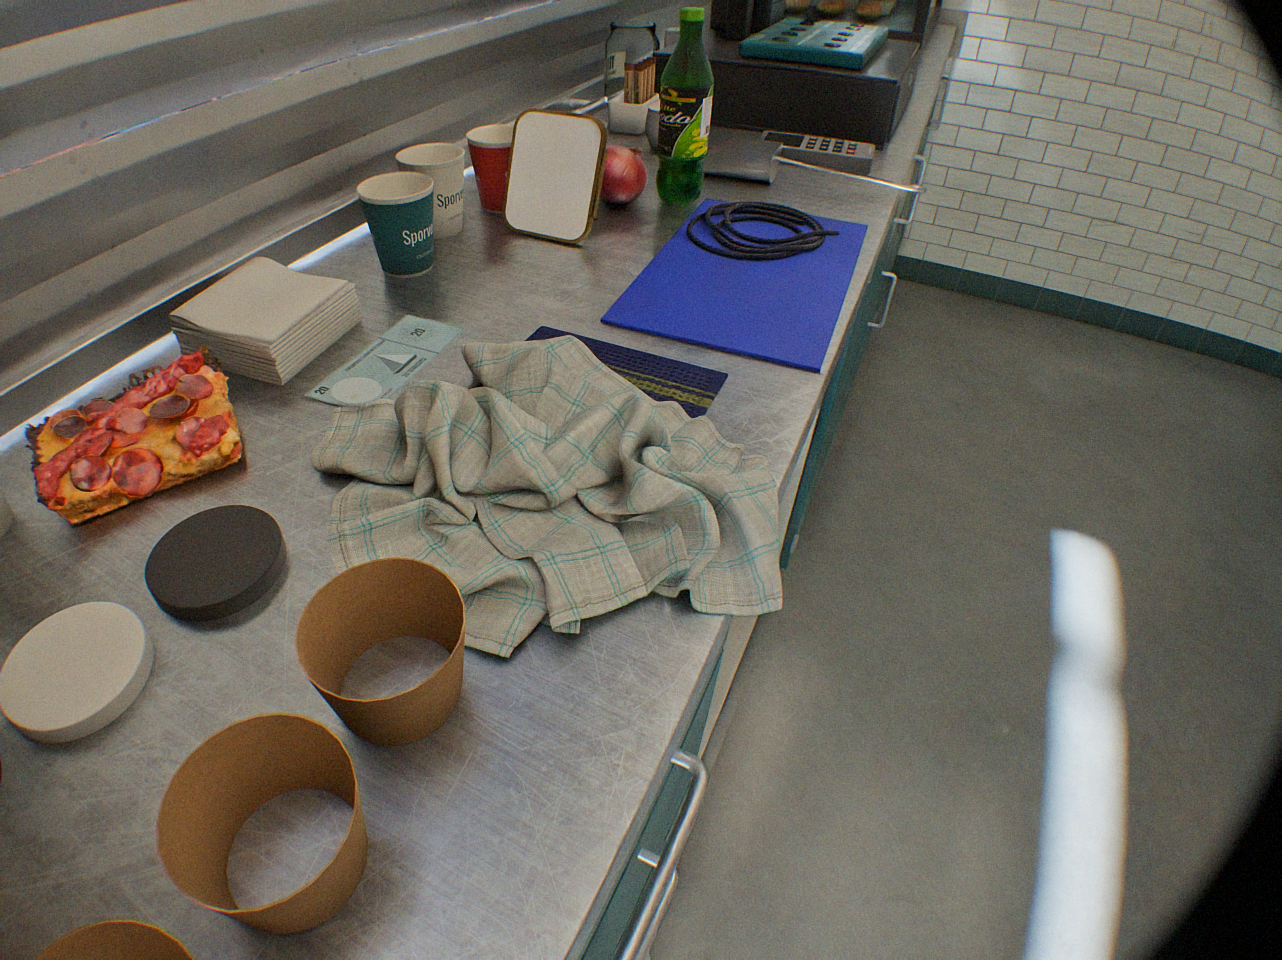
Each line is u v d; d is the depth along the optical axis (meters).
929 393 2.138
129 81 0.575
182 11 0.600
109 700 0.349
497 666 0.380
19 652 0.371
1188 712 1.255
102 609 0.396
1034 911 1.012
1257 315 2.109
